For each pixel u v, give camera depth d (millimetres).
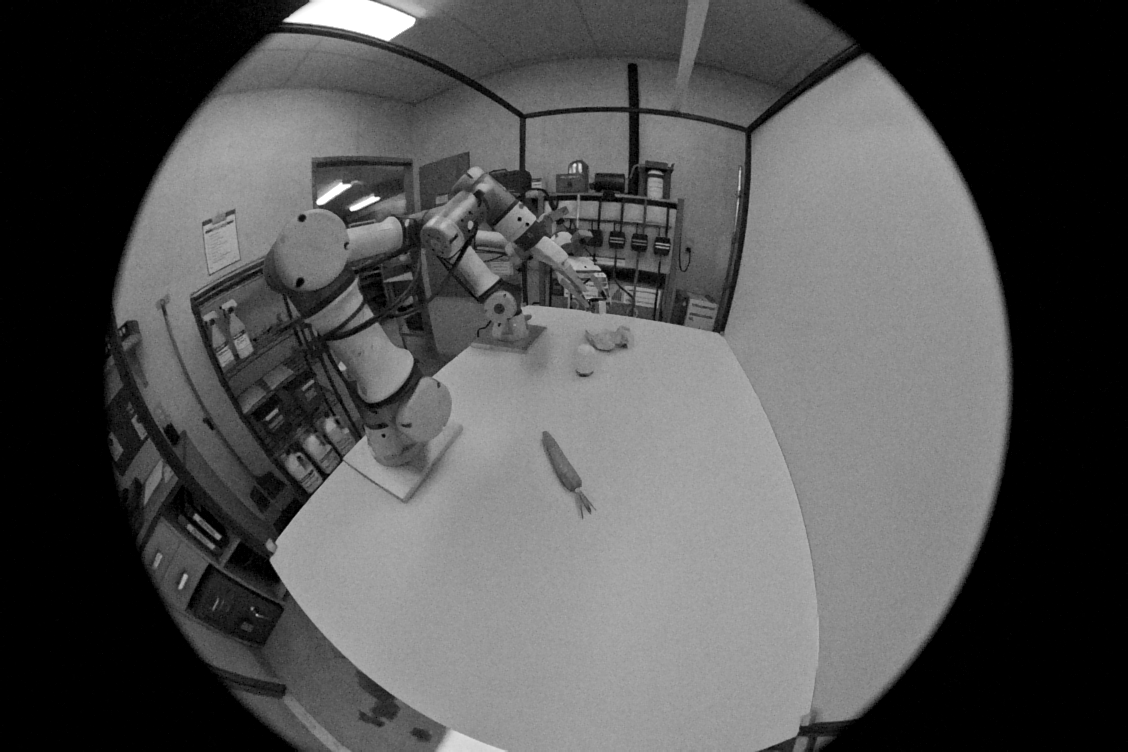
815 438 333
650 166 1050
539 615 239
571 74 872
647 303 1287
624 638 207
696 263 1441
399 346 2948
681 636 195
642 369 733
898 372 140
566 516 369
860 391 225
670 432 519
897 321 137
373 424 372
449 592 253
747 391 642
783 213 441
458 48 544
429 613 221
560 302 1433
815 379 361
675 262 1113
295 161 579
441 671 153
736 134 838
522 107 1097
